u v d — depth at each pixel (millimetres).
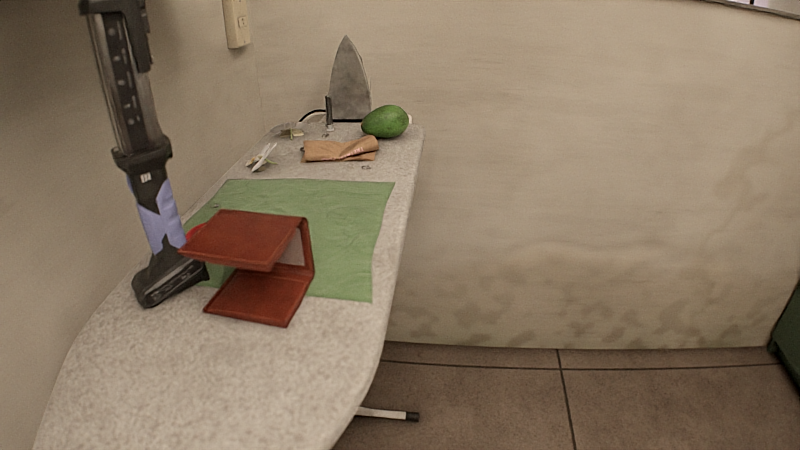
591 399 1351
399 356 1551
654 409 1290
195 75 859
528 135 1171
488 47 1065
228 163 1039
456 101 1147
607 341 1520
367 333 452
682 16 955
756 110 1040
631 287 1387
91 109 578
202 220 649
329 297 499
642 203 1231
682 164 1153
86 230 585
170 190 460
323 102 1185
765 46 950
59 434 321
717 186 1171
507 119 1155
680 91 1052
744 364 1405
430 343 1604
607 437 1221
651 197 1217
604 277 1378
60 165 527
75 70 535
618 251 1323
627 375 1425
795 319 1283
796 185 1129
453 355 1550
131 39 364
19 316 458
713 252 1285
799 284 1281
